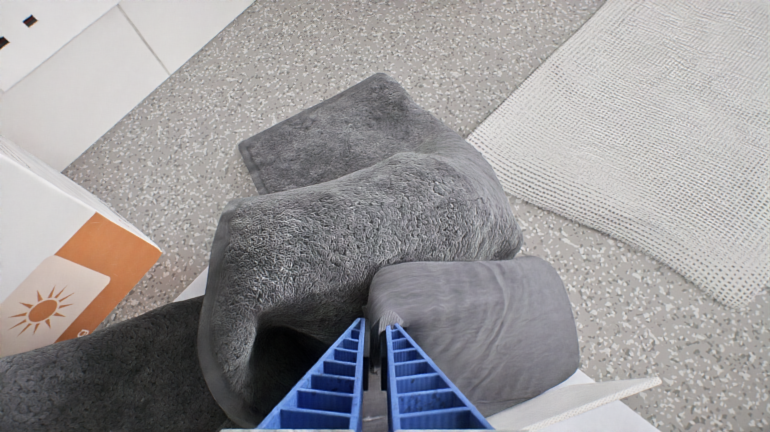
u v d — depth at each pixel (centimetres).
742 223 33.4
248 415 20.7
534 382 27.3
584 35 41.8
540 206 35.4
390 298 17.6
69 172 40.3
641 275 32.9
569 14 42.9
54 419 21.6
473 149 31.7
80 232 28.3
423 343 19.3
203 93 42.6
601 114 37.9
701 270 32.4
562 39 41.8
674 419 29.2
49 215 25.8
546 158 36.6
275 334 26.2
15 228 24.5
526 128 37.9
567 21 42.6
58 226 26.7
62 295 29.8
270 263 18.8
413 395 11.2
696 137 36.9
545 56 41.2
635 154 36.5
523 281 24.3
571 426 29.4
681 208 34.2
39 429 21.2
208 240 36.6
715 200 34.2
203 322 18.9
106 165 40.2
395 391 11.4
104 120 40.7
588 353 31.1
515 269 24.1
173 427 25.4
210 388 18.9
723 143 36.0
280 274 18.7
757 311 31.3
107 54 37.4
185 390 26.5
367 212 20.6
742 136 36.6
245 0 45.6
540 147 37.4
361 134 38.0
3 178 22.6
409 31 43.6
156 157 40.2
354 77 41.9
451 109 39.7
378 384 20.4
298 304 19.8
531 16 43.2
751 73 38.3
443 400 11.5
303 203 20.4
